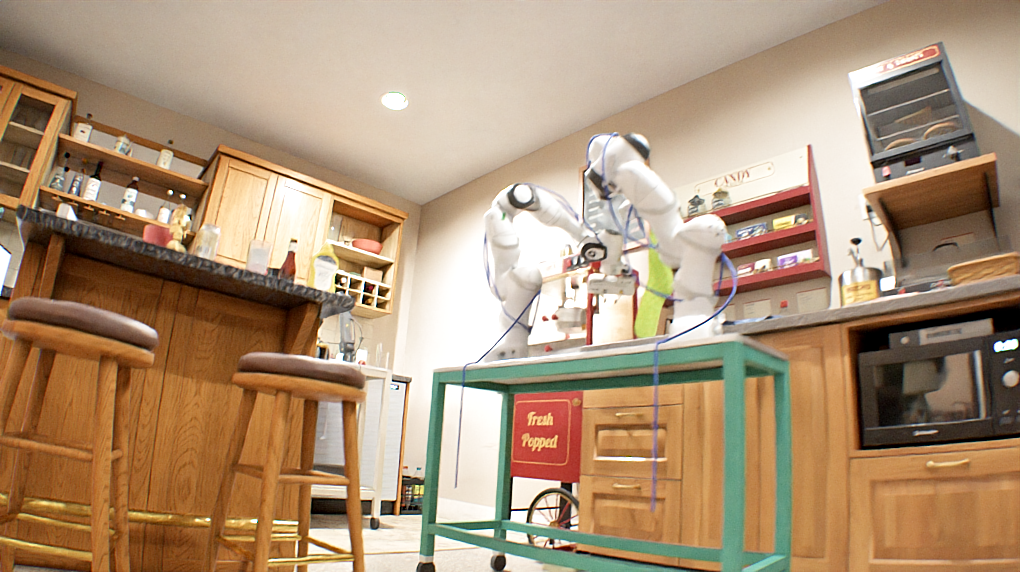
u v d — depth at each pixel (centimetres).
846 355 146.7
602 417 206.9
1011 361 114.2
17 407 112.7
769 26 242.1
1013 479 103.8
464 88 312.5
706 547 147.8
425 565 176.8
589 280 233.6
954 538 110.1
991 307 123.1
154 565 128.2
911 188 160.1
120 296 138.5
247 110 336.8
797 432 151.6
